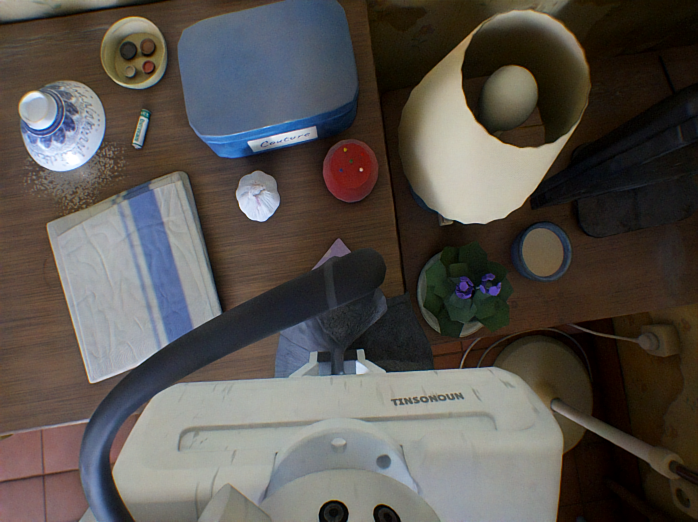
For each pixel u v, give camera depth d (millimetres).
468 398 180
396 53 670
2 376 437
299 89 401
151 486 138
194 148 460
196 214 451
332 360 244
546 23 378
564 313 670
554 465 140
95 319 429
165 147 460
